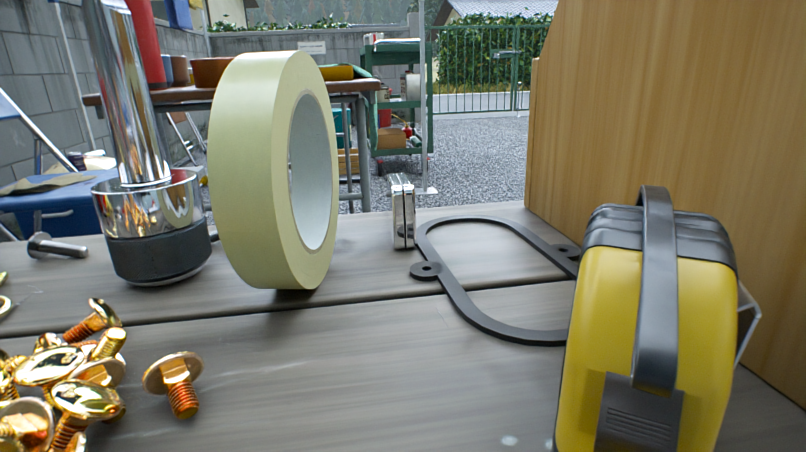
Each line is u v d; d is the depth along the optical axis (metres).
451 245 0.267
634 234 0.097
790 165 0.130
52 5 1.967
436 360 0.164
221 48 5.113
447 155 3.576
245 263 0.174
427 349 0.170
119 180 0.227
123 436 0.133
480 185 2.674
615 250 0.095
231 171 0.156
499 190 2.559
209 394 0.150
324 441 0.129
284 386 0.153
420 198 2.459
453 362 0.162
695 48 0.161
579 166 0.249
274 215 0.159
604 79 0.218
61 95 2.256
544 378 0.152
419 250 0.260
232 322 0.193
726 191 0.153
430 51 2.690
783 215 0.134
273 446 0.128
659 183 0.186
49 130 2.142
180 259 0.223
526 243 0.265
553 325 0.182
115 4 0.196
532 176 0.312
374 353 0.169
